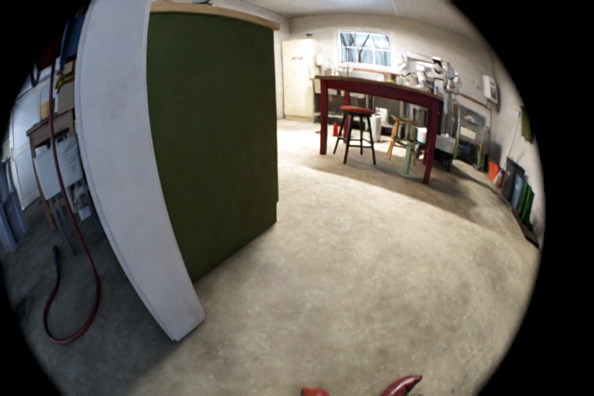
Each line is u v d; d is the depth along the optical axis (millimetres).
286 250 861
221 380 411
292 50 3386
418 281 639
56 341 308
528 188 593
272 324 574
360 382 375
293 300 649
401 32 2147
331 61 3431
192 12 350
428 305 535
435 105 1077
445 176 1608
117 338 462
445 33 1447
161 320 444
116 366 369
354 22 2613
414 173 1614
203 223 679
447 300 522
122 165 293
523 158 796
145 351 451
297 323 573
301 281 717
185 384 384
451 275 617
